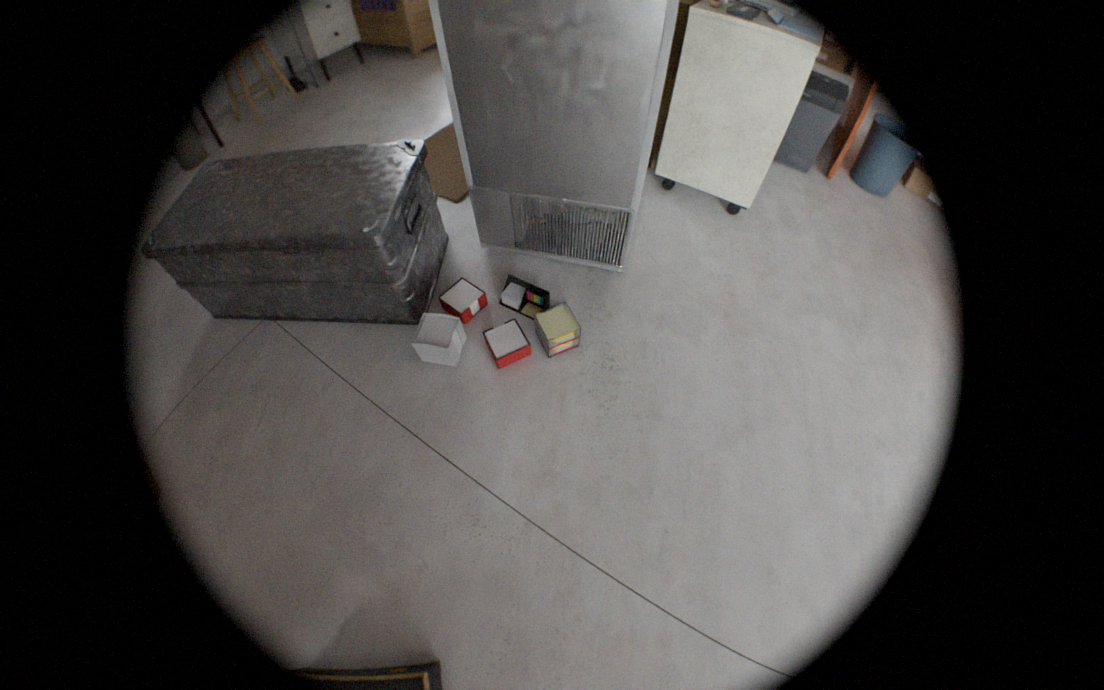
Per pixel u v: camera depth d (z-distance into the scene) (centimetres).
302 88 209.8
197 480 83.4
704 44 91.9
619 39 62.5
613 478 83.2
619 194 91.4
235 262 87.9
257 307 105.6
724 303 108.7
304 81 219.2
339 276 91.2
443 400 94.7
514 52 69.2
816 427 87.2
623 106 73.1
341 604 69.9
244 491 82.4
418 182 99.1
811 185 140.2
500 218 108.7
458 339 99.1
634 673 62.6
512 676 63.1
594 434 88.8
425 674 56.4
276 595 70.1
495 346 96.9
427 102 185.8
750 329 103.5
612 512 79.3
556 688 61.8
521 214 110.2
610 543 75.9
